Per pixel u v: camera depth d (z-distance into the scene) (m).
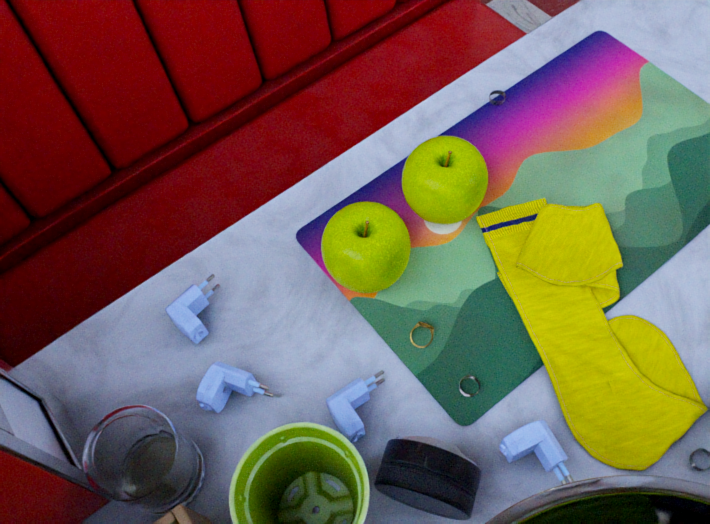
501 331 0.558
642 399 0.517
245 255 0.618
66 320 0.935
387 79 1.121
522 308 0.562
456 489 0.437
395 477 0.443
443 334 0.560
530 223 0.603
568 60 0.707
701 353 0.537
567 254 0.577
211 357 0.569
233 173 1.045
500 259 0.587
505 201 0.623
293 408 0.541
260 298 0.594
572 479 0.469
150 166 1.056
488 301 0.573
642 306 0.562
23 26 0.831
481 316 0.566
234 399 0.548
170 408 0.549
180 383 0.559
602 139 0.651
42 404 0.520
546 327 0.552
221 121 1.089
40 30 0.808
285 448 0.463
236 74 1.045
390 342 0.560
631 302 0.565
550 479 0.498
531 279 0.575
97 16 0.843
